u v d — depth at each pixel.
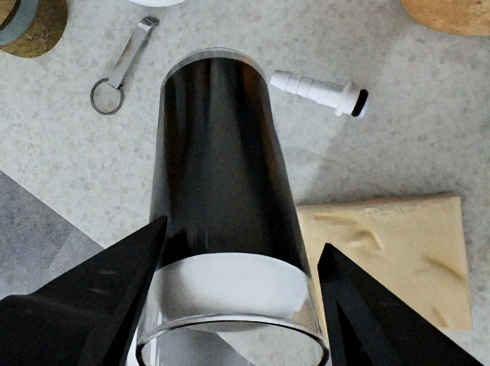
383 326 0.105
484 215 0.302
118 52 0.369
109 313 0.097
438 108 0.308
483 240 0.303
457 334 0.309
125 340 0.122
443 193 0.306
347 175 0.325
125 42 0.367
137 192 0.368
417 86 0.311
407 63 0.312
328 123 0.327
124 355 0.123
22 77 0.393
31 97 0.391
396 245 0.296
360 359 0.121
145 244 0.128
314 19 0.327
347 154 0.324
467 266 0.287
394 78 0.315
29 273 1.241
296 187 0.334
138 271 0.117
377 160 0.319
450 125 0.306
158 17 0.359
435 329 0.106
